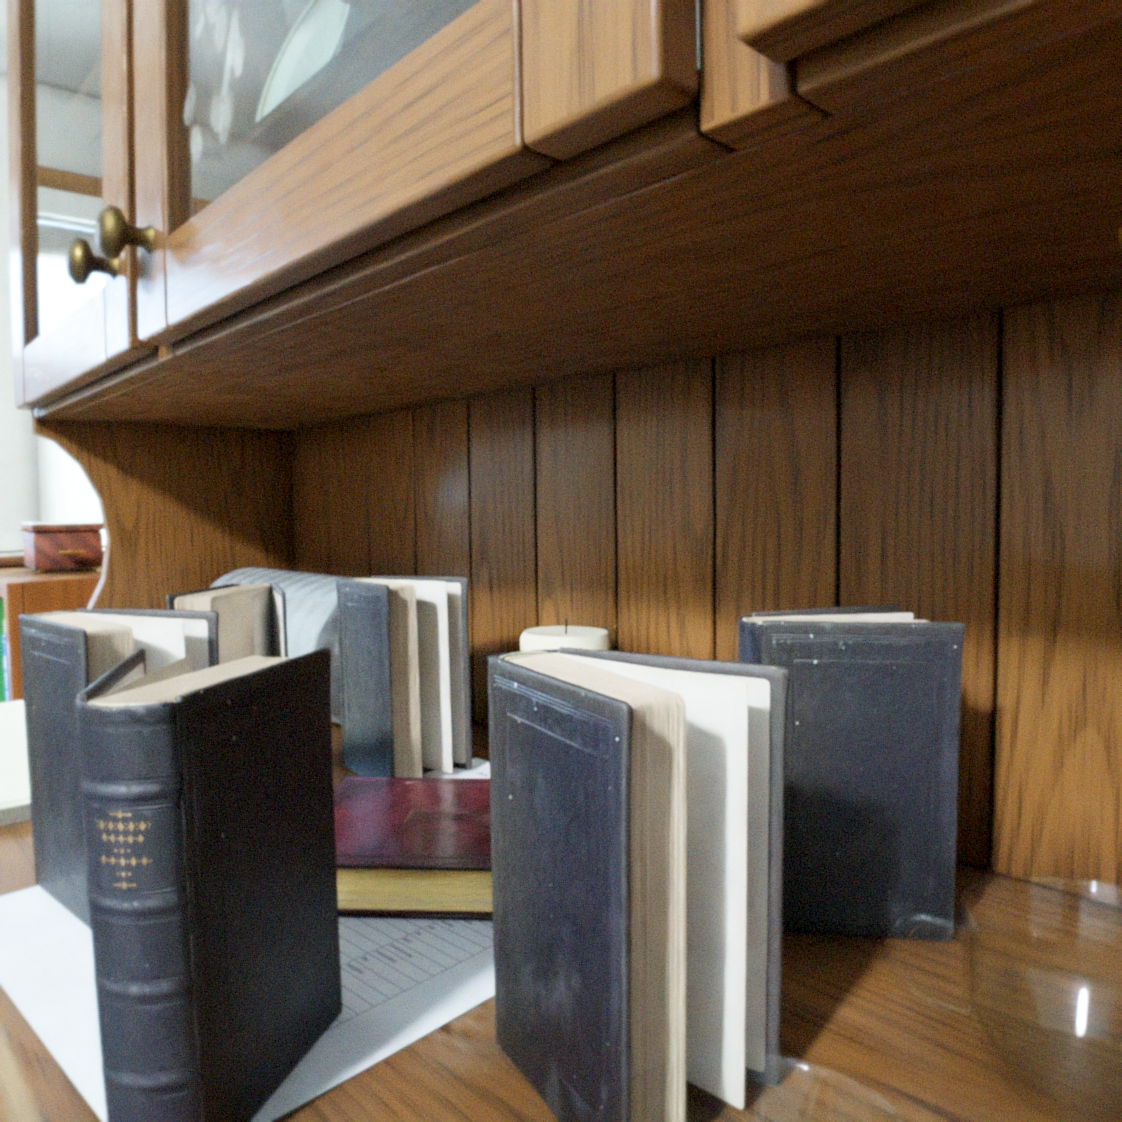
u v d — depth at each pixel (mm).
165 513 973
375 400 791
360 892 422
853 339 504
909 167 251
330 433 993
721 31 221
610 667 307
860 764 390
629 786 234
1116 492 405
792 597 544
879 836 390
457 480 809
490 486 772
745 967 293
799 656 393
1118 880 412
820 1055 308
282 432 1065
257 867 281
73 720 400
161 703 240
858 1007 338
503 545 762
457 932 404
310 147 353
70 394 759
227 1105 262
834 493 519
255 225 397
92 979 361
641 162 248
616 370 634
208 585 1009
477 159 269
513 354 562
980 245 329
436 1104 285
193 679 280
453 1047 317
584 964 257
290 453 1073
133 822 239
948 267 360
